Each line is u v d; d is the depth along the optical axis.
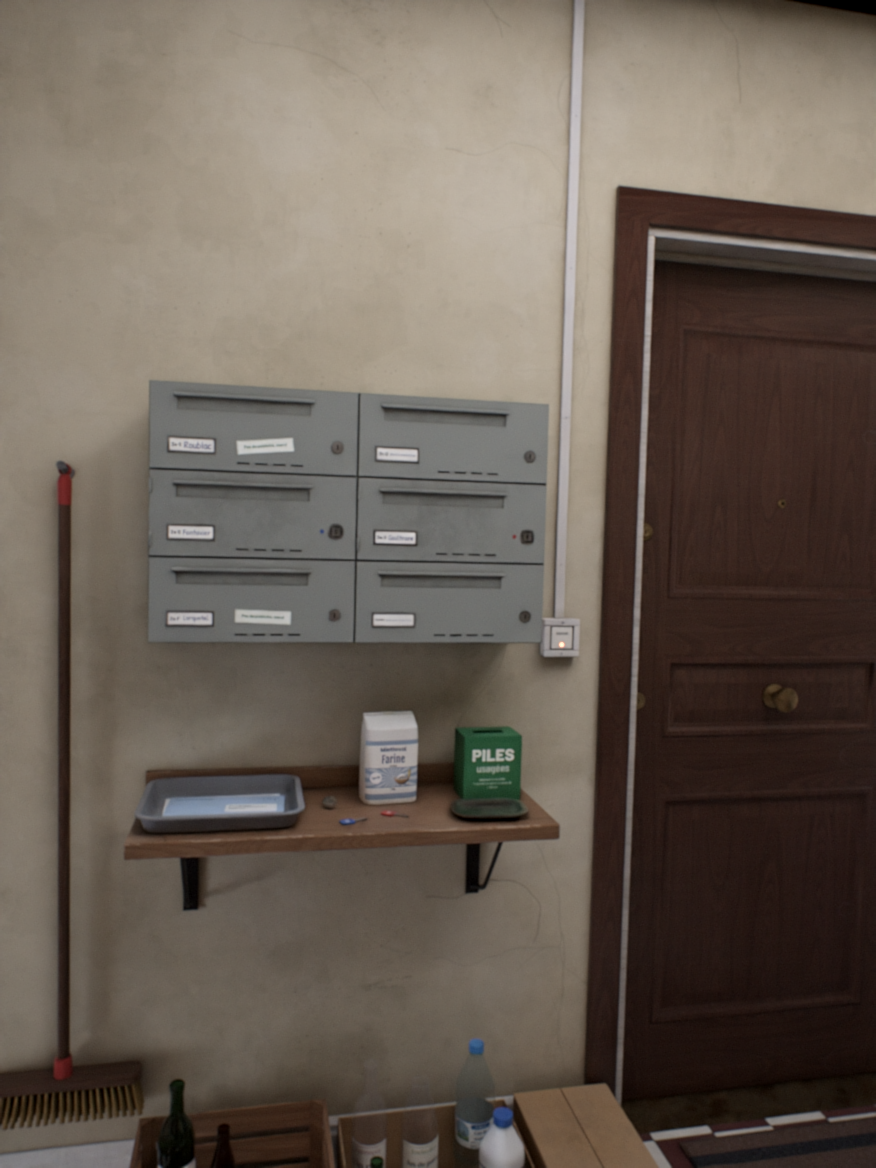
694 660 2.076
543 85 1.812
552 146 1.823
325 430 1.558
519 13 1.792
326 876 1.816
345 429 1.565
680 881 2.110
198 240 1.689
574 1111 1.844
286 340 1.735
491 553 1.635
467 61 1.776
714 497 2.068
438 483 1.606
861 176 1.976
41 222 1.629
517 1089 1.935
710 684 2.096
